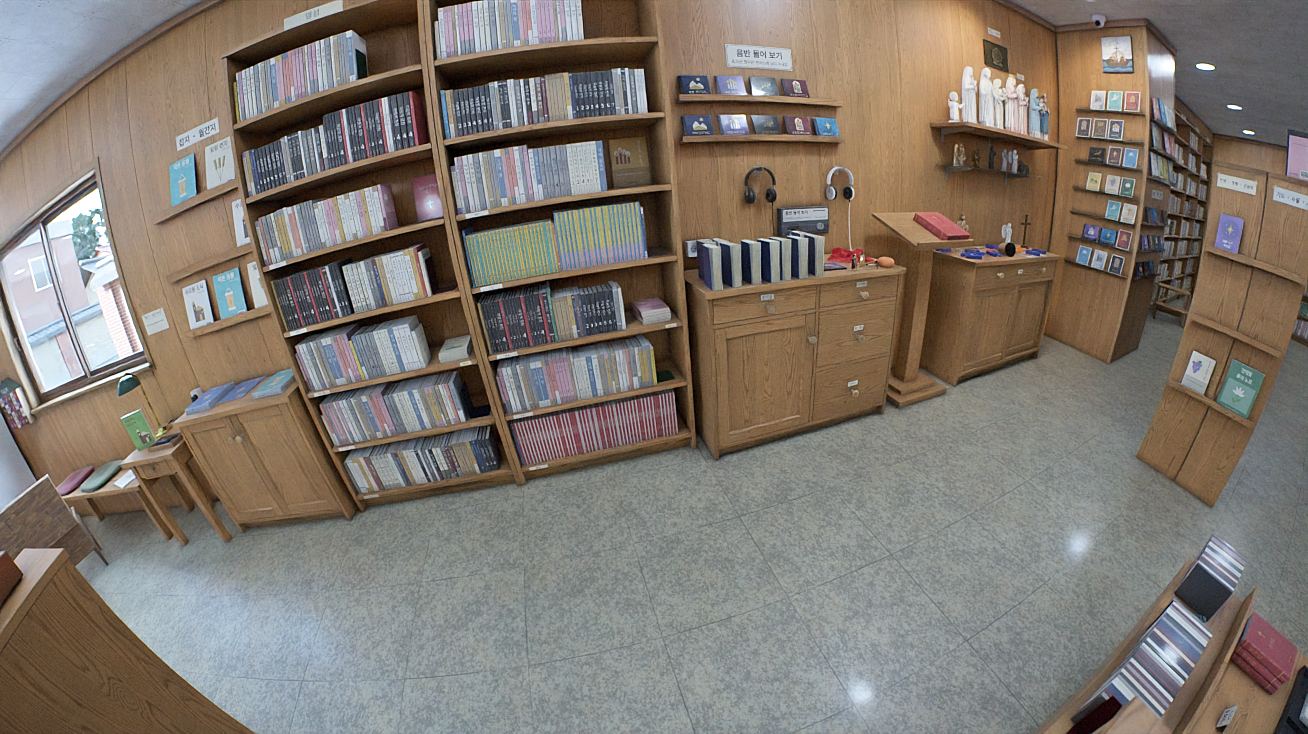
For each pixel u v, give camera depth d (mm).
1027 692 820
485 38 1254
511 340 1763
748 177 1980
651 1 1361
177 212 1205
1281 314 711
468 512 1855
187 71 988
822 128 1987
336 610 1286
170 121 1049
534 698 1055
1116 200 2131
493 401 1819
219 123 1176
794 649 1163
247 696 846
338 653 1112
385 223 1425
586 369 1908
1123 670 455
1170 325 3049
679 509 1817
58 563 288
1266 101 1227
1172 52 1467
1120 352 2519
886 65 1938
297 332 1443
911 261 2203
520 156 1482
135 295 1266
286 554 1525
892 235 2391
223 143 1219
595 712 1018
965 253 2264
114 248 1119
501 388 1833
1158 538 1096
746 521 1714
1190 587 567
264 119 1092
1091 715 442
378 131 1279
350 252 1637
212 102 1118
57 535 823
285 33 968
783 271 1812
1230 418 1006
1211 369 1092
